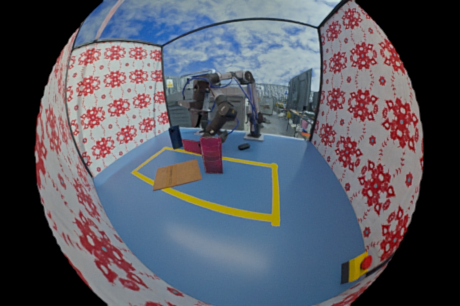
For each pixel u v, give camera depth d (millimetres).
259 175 406
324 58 343
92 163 312
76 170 111
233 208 286
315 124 603
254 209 279
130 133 602
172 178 388
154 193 317
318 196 280
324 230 173
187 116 1539
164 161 499
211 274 128
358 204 165
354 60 127
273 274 118
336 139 371
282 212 258
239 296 81
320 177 358
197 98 418
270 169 435
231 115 437
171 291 64
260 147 609
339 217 185
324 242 144
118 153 517
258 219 249
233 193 336
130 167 441
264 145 631
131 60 404
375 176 117
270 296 70
